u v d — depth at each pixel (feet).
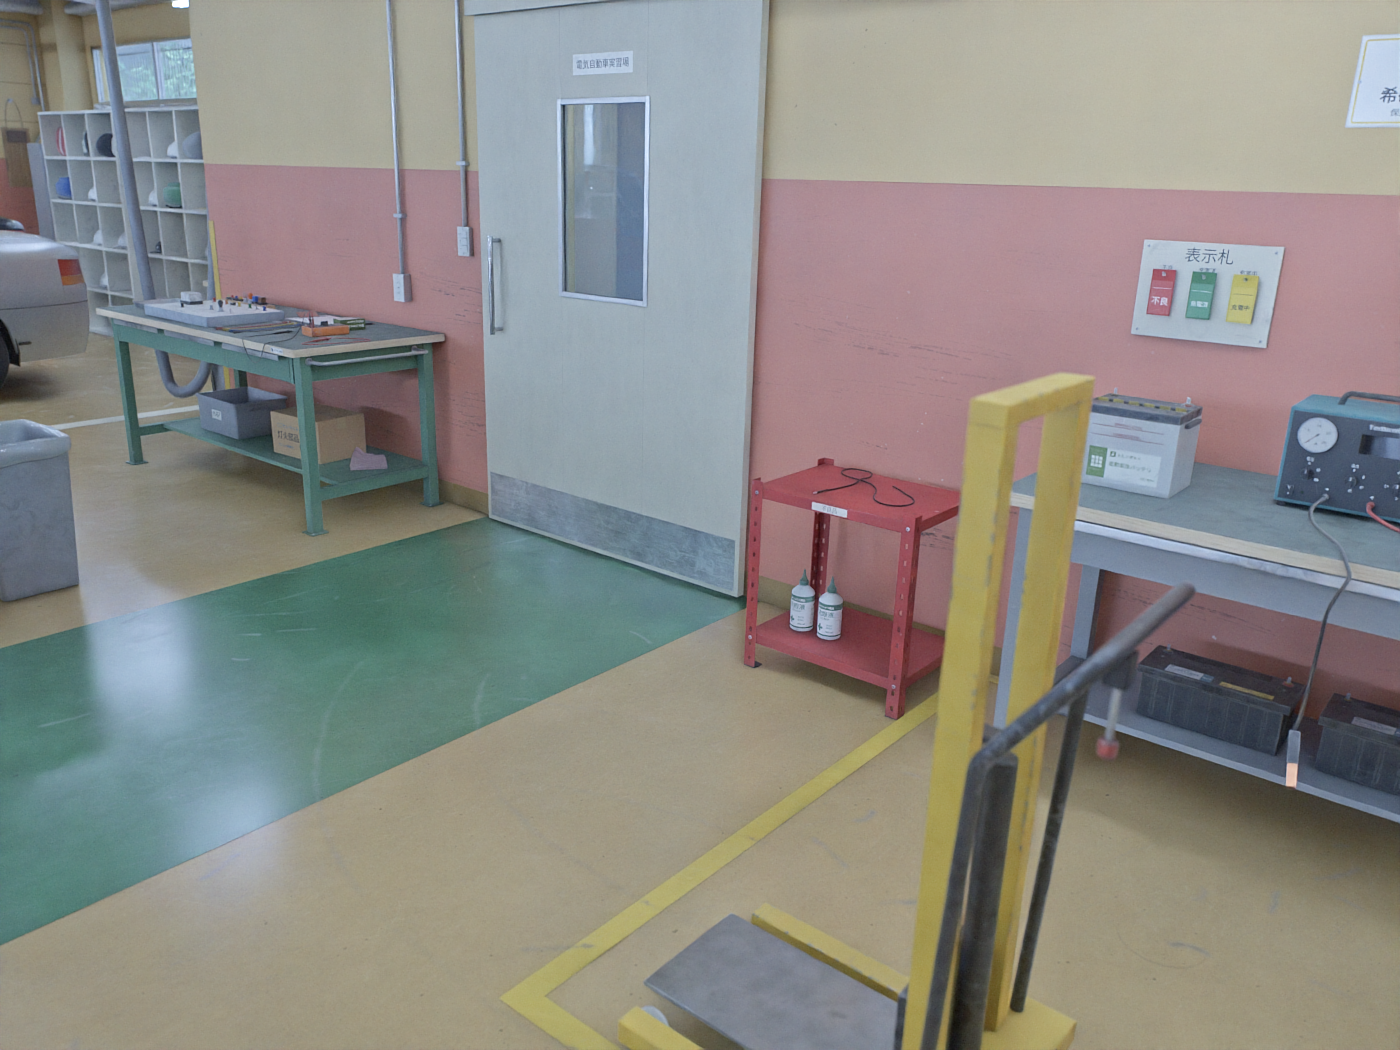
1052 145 9.899
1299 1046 6.573
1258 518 8.007
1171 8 9.042
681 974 6.549
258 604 12.752
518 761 9.514
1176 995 6.962
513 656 11.568
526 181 14.075
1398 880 8.198
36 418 21.637
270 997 6.732
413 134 15.600
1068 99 9.724
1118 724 9.144
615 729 10.111
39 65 59.828
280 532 15.297
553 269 14.102
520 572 14.009
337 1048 6.356
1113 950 7.358
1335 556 7.211
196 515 15.935
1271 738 8.656
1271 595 7.628
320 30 16.471
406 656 11.497
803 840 8.489
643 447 13.750
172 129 28.244
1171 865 8.304
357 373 15.422
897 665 10.275
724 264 12.326
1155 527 7.881
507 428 15.372
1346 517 8.094
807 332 12.017
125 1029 6.452
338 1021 6.558
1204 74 8.990
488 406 15.537
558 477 14.902
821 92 11.284
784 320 12.178
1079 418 4.844
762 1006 6.314
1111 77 9.455
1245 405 9.322
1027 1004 6.066
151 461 18.752
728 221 12.163
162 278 30.203
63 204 32.790
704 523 13.362
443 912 7.548
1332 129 8.503
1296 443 8.177
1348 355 8.754
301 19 16.716
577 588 13.521
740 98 11.717
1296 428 8.155
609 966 7.077
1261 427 9.279
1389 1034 6.687
